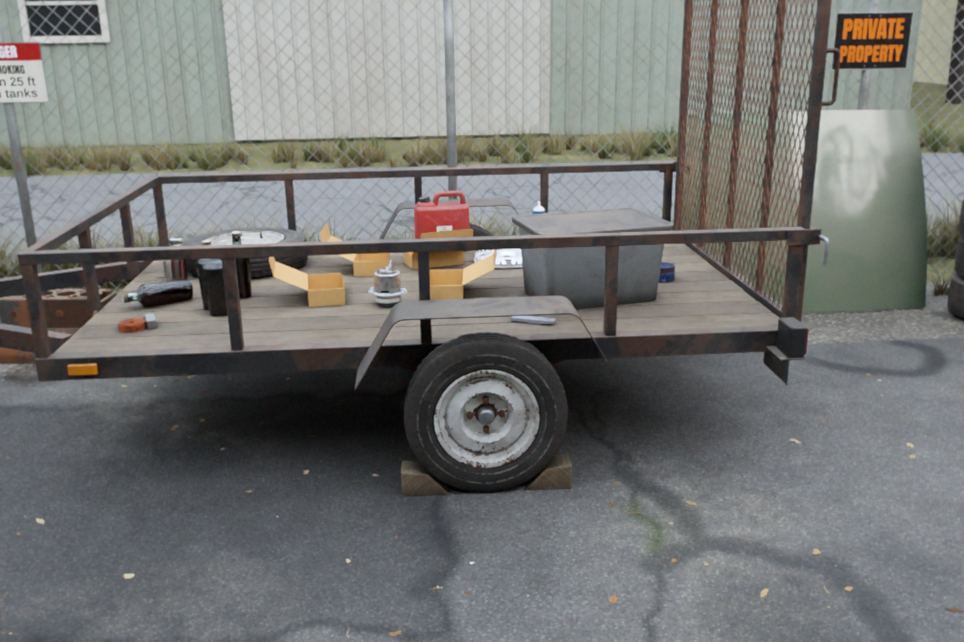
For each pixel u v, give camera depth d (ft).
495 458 9.705
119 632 7.591
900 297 15.715
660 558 8.529
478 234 14.755
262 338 9.964
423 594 8.040
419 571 8.381
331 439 11.105
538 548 8.722
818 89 9.381
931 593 7.948
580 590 8.064
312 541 8.898
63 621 7.743
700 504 9.477
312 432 11.306
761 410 11.754
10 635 7.573
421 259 9.437
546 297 9.564
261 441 11.079
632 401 12.095
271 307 11.074
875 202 15.425
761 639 7.388
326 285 11.792
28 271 9.165
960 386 12.430
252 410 11.987
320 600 7.977
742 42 11.348
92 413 11.967
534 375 9.357
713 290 11.497
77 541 8.959
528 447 9.632
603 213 11.510
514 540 8.864
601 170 14.334
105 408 12.120
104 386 12.875
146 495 9.829
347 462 10.510
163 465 10.503
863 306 15.620
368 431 11.311
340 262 13.161
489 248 9.450
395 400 12.241
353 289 11.786
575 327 10.167
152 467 10.459
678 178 14.316
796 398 12.113
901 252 15.592
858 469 10.168
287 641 7.448
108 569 8.484
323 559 8.593
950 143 35.887
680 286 11.692
